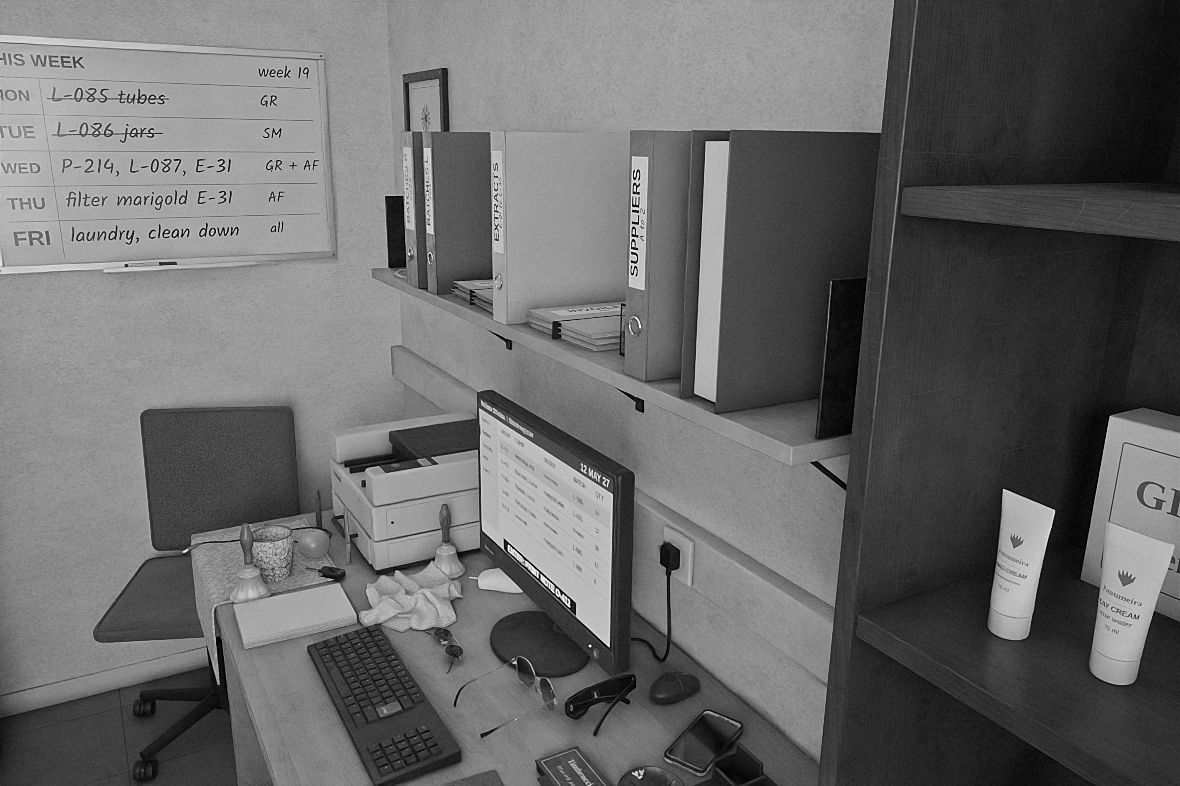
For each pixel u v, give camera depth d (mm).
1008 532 780
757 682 1535
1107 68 812
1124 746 647
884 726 890
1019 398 868
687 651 1715
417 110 2587
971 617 822
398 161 2811
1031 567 762
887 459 794
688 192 1140
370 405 3010
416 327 2860
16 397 2497
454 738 1446
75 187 2436
